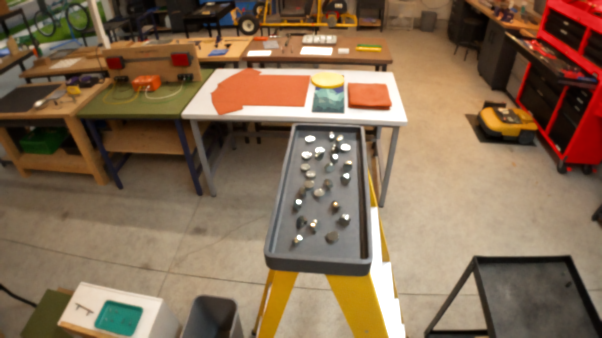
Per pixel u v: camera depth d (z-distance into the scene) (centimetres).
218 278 200.0
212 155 300.5
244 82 236.0
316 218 55.9
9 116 223.4
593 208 228.4
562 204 235.0
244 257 212.3
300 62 253.8
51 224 234.9
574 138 236.5
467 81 416.2
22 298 168.0
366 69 446.0
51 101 235.0
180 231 230.4
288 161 66.6
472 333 151.9
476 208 238.1
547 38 270.7
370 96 208.4
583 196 240.2
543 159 281.9
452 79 420.4
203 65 444.5
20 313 172.3
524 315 92.6
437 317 138.2
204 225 234.6
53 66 276.0
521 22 348.7
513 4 405.5
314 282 196.6
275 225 54.3
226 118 202.7
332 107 203.5
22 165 271.0
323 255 50.0
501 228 221.2
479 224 225.7
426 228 225.8
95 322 127.0
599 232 208.6
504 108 314.0
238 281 198.6
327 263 47.1
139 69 240.2
